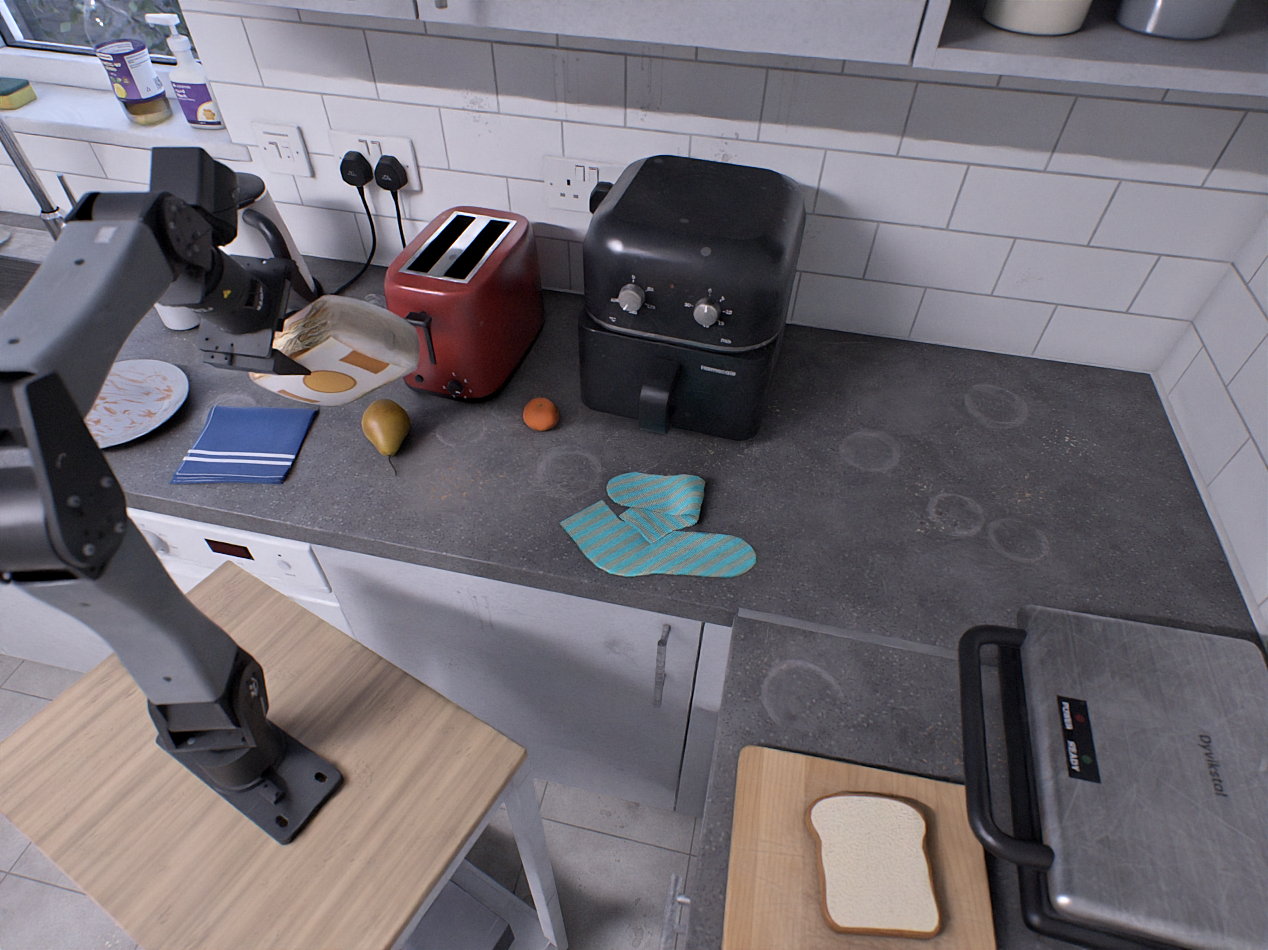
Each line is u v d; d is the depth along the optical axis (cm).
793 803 70.7
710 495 100.4
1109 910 58.0
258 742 67.8
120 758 74.0
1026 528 97.3
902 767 75.1
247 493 99.2
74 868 67.1
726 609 87.9
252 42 114.7
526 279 113.5
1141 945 61.6
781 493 100.9
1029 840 67.2
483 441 106.9
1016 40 70.2
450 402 112.6
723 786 73.5
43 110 136.1
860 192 110.4
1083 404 114.9
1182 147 97.3
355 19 108.8
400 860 67.9
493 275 103.1
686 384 99.3
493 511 97.7
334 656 82.1
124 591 50.5
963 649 75.3
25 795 71.4
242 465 101.8
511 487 100.7
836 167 108.6
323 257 140.8
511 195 123.4
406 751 74.9
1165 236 105.5
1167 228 104.7
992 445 108.2
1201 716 68.2
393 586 105.9
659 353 97.0
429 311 101.4
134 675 59.4
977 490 101.9
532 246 114.0
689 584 90.2
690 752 123.6
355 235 136.1
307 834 69.3
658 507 97.6
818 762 73.5
